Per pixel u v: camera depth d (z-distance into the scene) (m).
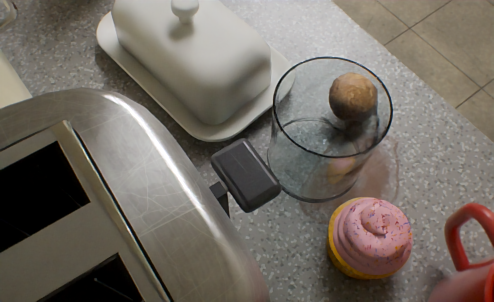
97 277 0.170
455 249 0.326
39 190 0.203
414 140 0.396
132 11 0.383
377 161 0.387
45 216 0.225
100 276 0.171
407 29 1.614
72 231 0.165
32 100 0.191
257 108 0.395
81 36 0.447
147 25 0.377
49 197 0.213
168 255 0.162
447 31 1.609
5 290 0.156
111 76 0.426
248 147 0.212
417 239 0.357
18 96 0.354
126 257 0.161
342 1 1.671
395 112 0.409
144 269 0.159
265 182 0.204
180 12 0.358
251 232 0.360
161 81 0.407
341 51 0.439
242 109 0.402
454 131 0.400
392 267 0.311
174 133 0.399
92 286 0.175
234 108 0.392
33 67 0.431
